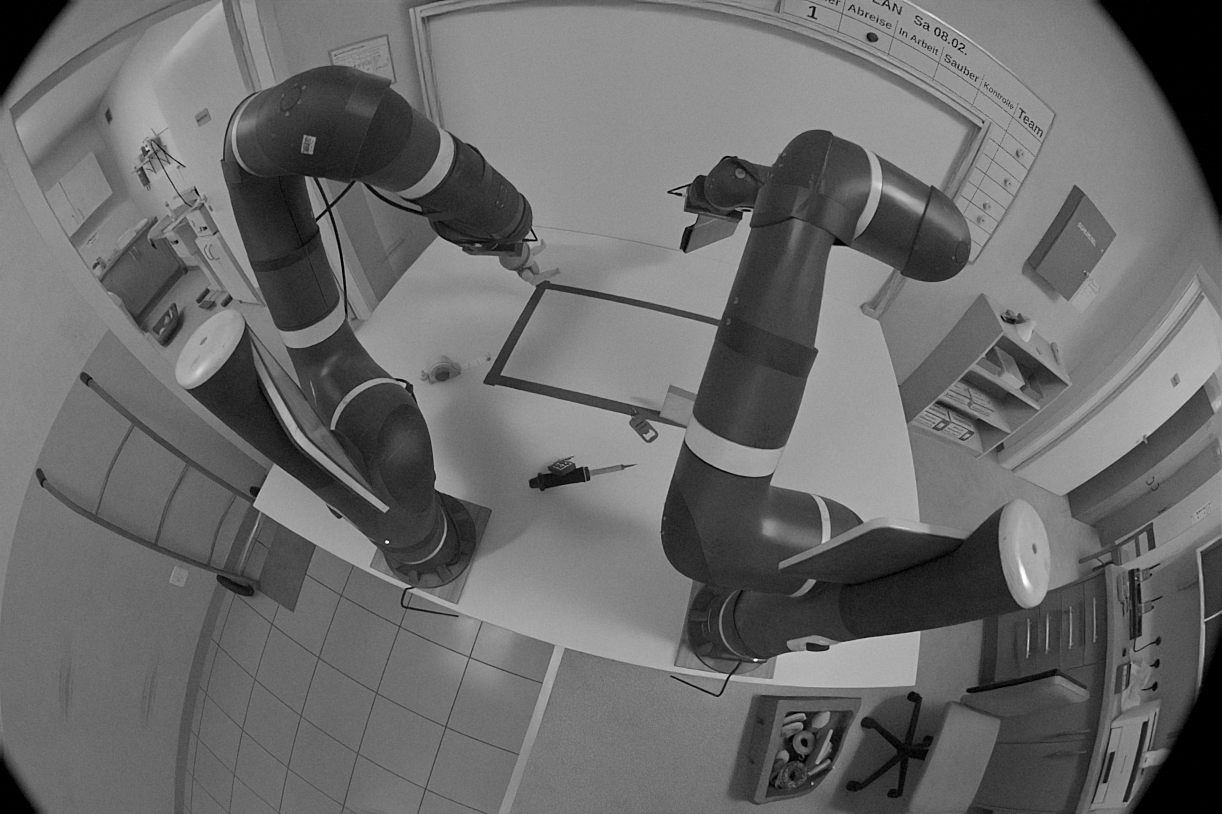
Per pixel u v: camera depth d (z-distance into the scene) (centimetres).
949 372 135.6
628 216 120.1
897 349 162.4
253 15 43.9
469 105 92.9
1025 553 12.8
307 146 19.0
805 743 97.2
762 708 107.5
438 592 67.9
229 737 83.9
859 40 57.7
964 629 114.2
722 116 80.6
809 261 25.4
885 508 78.4
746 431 32.7
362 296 187.4
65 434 41.2
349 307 199.5
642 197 112.2
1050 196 53.3
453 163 32.5
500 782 96.4
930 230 21.8
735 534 36.9
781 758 90.8
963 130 48.1
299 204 32.1
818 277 26.2
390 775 92.7
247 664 105.7
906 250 24.6
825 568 27.7
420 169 29.3
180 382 18.8
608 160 103.4
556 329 104.5
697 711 111.7
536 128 97.9
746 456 33.6
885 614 24.9
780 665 61.7
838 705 96.3
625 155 100.4
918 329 146.2
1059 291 74.3
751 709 110.6
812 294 26.8
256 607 120.1
